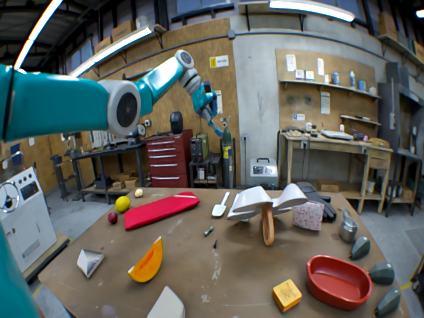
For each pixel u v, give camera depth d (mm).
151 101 388
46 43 2852
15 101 122
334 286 365
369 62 1296
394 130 1106
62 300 470
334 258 397
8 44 1734
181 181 2706
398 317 145
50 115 181
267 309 396
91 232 849
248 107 2455
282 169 2482
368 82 1423
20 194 1519
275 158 2542
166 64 430
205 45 2351
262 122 2448
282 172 2496
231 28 2120
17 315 59
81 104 225
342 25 1340
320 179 2152
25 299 74
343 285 351
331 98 1859
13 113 124
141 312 449
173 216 891
